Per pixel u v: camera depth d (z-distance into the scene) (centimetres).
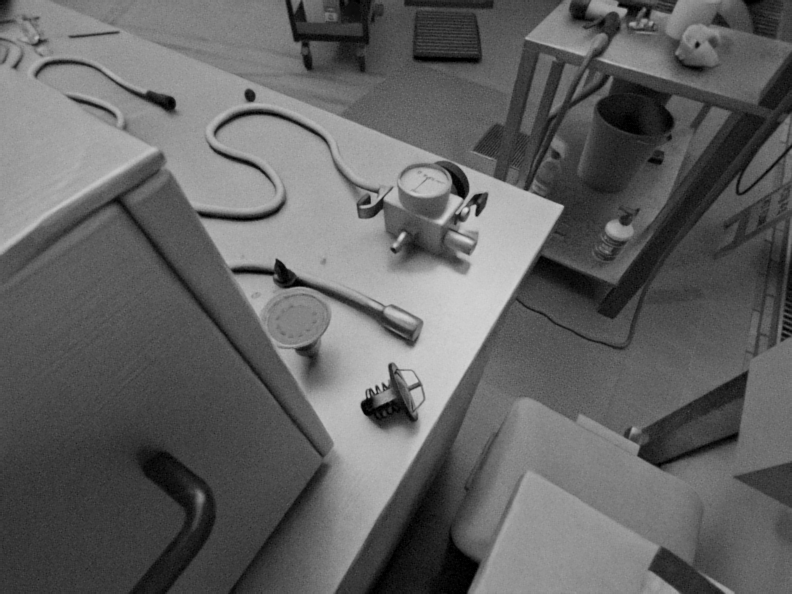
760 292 149.3
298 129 47.3
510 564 13.6
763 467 48.9
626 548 14.0
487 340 32.7
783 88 73.7
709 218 170.4
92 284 7.5
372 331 32.3
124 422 9.7
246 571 23.2
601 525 14.4
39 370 7.4
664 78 82.2
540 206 41.0
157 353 9.6
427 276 35.6
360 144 46.0
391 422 28.3
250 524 19.7
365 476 26.3
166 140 45.5
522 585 13.3
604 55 86.9
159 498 12.3
